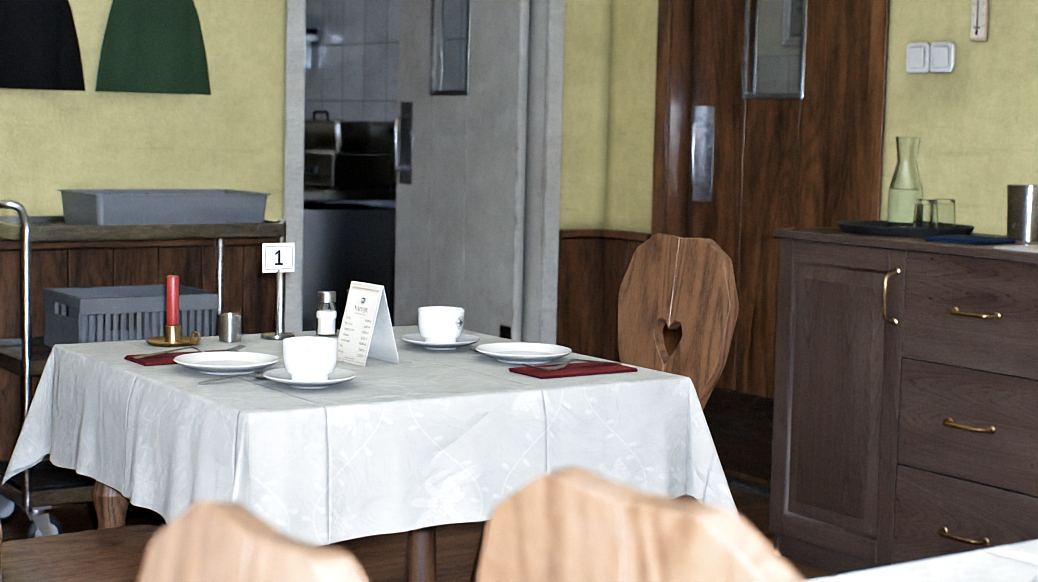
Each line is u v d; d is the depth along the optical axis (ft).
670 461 9.238
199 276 17.122
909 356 13.870
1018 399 12.964
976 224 15.378
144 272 16.791
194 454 8.207
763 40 25.331
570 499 3.360
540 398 8.747
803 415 14.928
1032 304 12.825
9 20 15.623
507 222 19.783
